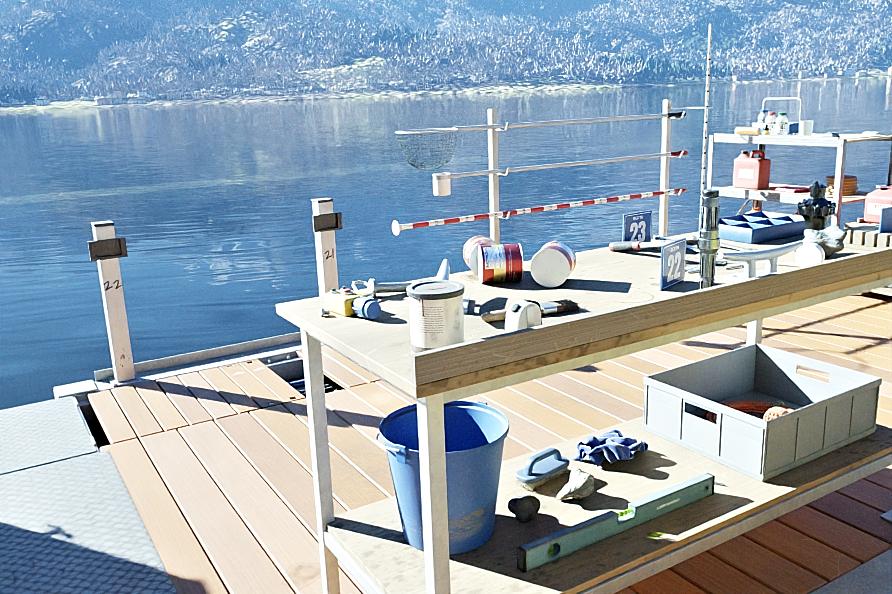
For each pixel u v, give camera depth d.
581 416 3.141
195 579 2.164
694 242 2.344
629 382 3.483
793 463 2.105
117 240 3.565
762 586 2.043
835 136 4.754
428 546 1.434
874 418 2.294
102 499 2.611
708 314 1.629
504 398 3.354
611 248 2.265
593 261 2.154
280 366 3.998
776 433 2.041
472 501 1.744
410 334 1.562
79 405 3.533
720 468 2.134
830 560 2.141
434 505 1.403
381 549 1.813
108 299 3.597
